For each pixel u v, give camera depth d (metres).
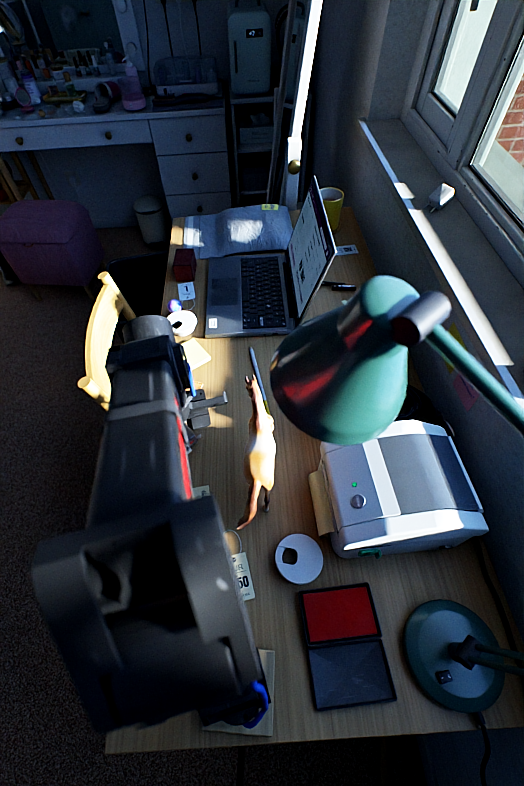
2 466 1.533
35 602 1.240
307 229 0.860
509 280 0.680
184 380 0.383
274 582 0.574
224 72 1.909
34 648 1.166
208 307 0.915
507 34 0.670
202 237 1.113
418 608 0.533
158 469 0.207
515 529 0.585
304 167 1.984
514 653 0.397
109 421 0.256
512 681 0.495
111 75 1.820
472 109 0.777
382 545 0.525
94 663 0.169
